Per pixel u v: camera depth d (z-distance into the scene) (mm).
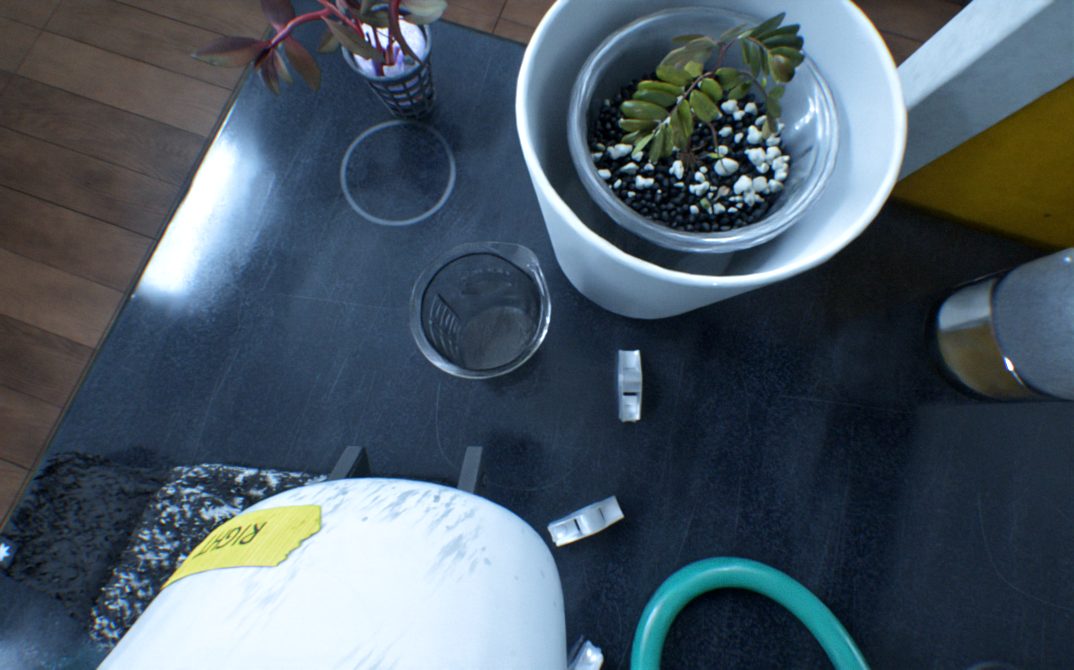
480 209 297
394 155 305
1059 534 257
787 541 258
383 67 264
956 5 1264
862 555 256
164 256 294
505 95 312
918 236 290
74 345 1113
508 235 294
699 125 215
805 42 204
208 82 1246
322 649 58
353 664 57
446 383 276
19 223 1175
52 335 1119
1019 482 262
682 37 142
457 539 77
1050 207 265
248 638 59
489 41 321
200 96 1238
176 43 1270
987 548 256
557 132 242
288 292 288
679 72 162
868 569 254
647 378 276
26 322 1126
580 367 277
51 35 1279
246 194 301
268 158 306
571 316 283
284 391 277
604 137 223
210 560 74
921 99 221
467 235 294
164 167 1199
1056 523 258
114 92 1243
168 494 241
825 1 188
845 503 261
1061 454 265
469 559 75
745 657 247
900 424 269
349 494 83
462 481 106
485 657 63
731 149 213
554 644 74
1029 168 245
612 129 223
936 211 299
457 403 274
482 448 117
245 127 310
